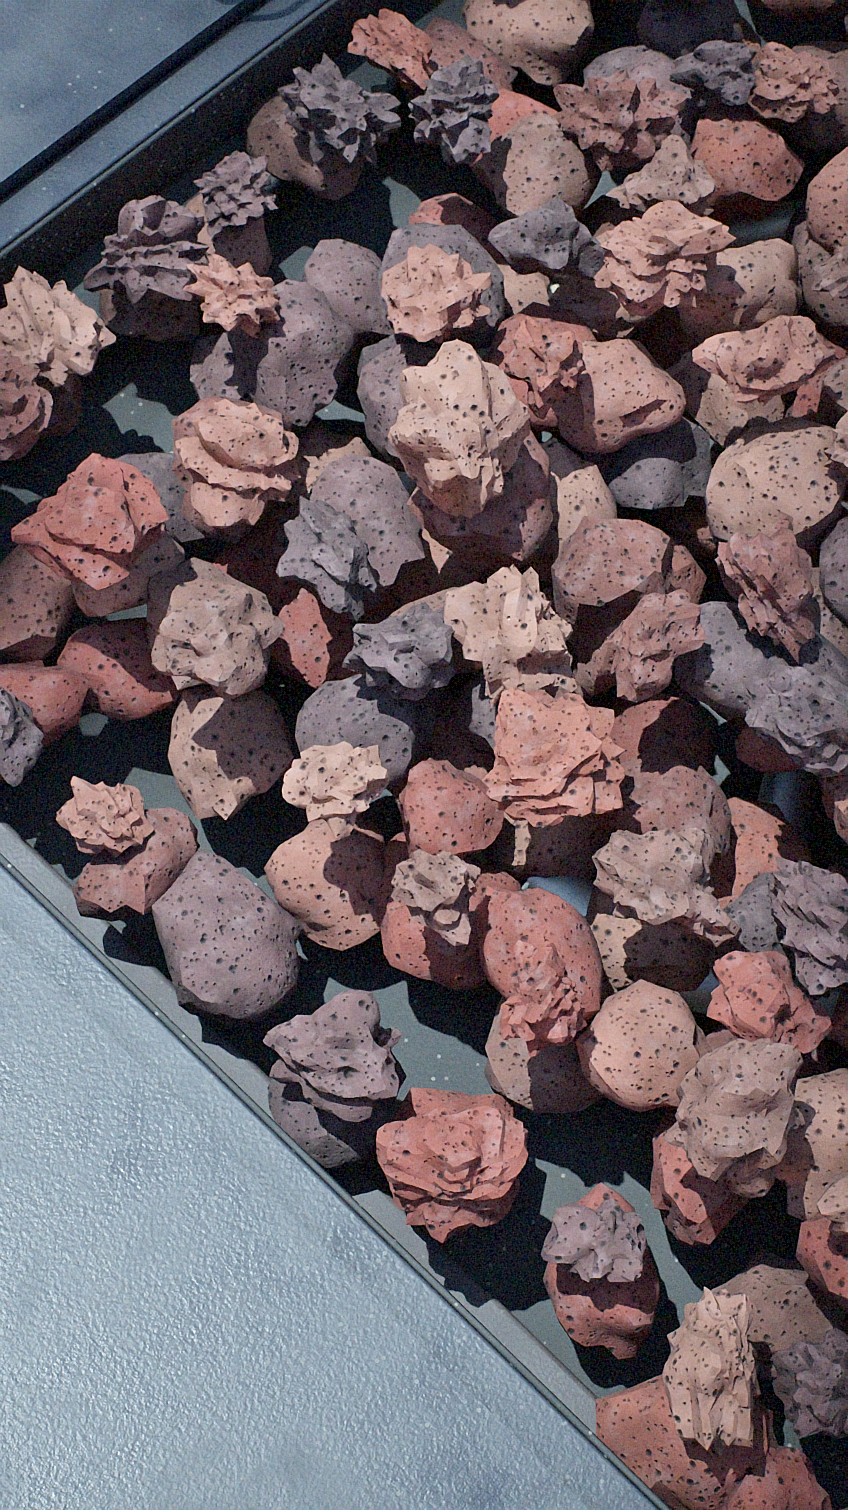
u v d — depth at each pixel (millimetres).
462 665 727
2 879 703
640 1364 709
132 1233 658
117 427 823
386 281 763
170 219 768
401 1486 635
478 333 777
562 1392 695
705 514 746
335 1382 645
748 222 830
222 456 720
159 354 835
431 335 746
